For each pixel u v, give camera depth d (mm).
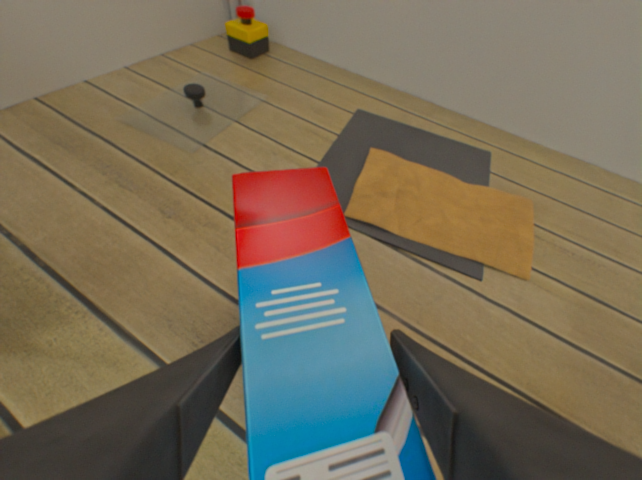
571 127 471
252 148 418
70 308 254
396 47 531
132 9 488
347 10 533
